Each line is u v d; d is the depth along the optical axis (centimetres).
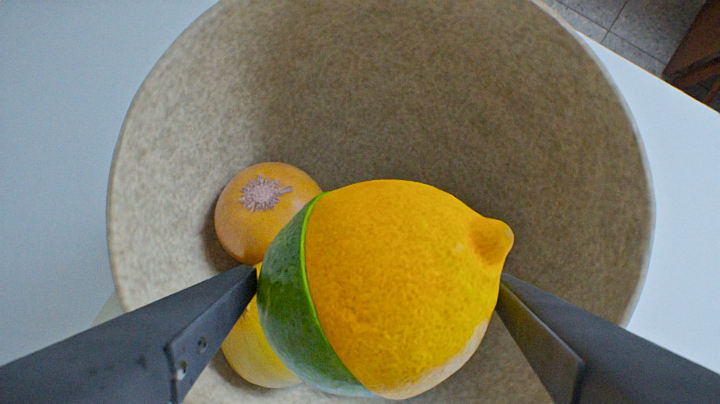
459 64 25.2
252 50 22.5
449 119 29.4
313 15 22.2
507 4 19.0
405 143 32.6
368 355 7.0
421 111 30.0
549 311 7.2
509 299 8.2
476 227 7.6
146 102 18.3
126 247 18.3
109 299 35.8
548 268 24.1
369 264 7.0
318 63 26.4
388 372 7.1
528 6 18.2
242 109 25.8
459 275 7.1
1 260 36.2
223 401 18.9
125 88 37.3
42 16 38.0
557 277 23.1
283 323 7.7
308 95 28.5
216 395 18.9
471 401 21.5
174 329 6.3
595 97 18.7
